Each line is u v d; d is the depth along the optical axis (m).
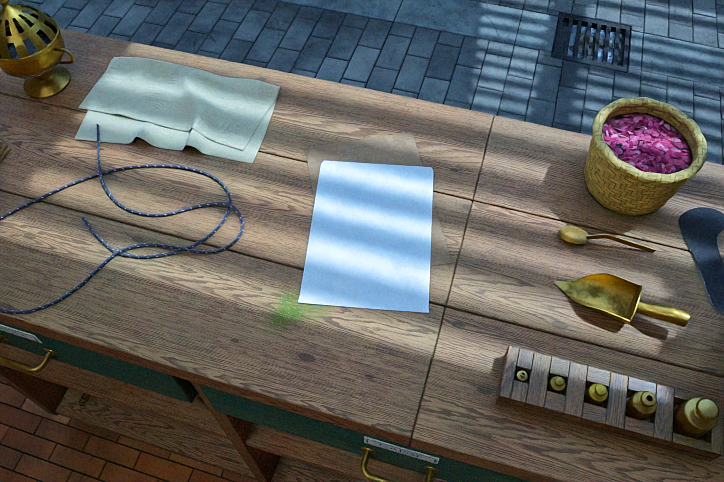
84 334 0.818
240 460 1.477
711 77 2.363
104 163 0.979
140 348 0.807
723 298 0.838
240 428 1.101
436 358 0.798
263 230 0.907
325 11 2.573
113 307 0.840
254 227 0.910
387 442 0.799
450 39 2.473
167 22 2.553
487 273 0.866
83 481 1.557
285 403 0.776
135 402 1.196
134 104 1.046
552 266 0.872
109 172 0.965
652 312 0.796
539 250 0.886
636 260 0.876
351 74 2.363
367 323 0.825
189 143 0.978
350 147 0.991
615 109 0.894
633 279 0.860
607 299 0.841
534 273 0.866
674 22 2.539
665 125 0.898
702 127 2.213
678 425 0.718
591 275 0.847
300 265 0.875
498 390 0.762
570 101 2.284
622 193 0.873
